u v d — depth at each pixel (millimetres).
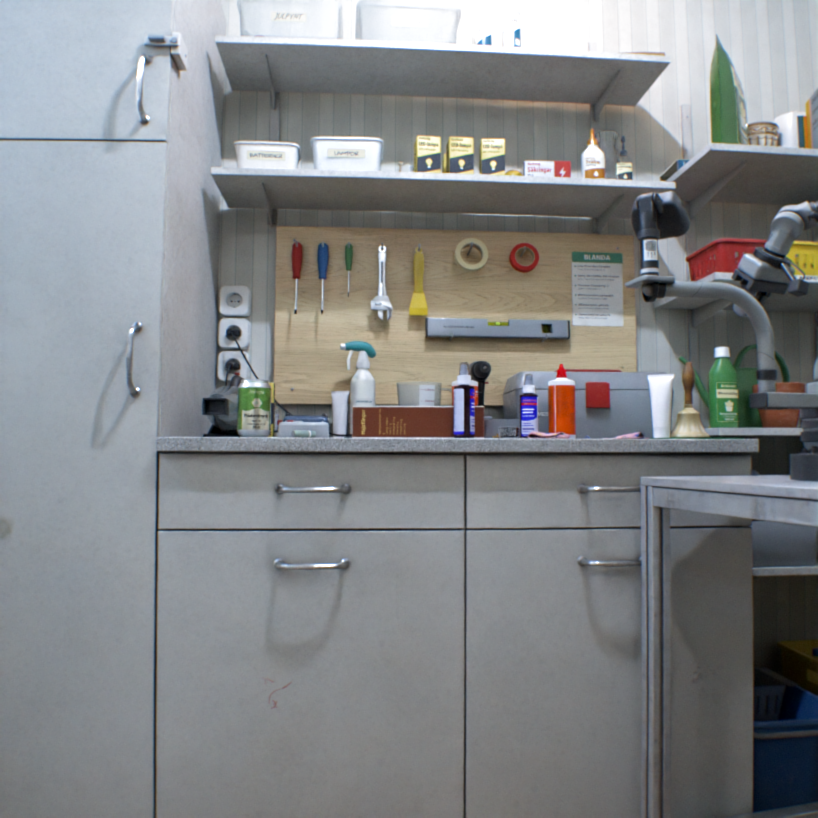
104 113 1440
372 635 1418
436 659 1424
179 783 1375
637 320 2092
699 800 1445
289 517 1420
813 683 1840
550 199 1935
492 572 1442
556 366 2036
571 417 1676
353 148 1828
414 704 1416
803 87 2176
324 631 1412
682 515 1477
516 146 2097
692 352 2084
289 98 2057
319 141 1825
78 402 1404
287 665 1403
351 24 2084
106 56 1447
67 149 1431
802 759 1604
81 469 1397
